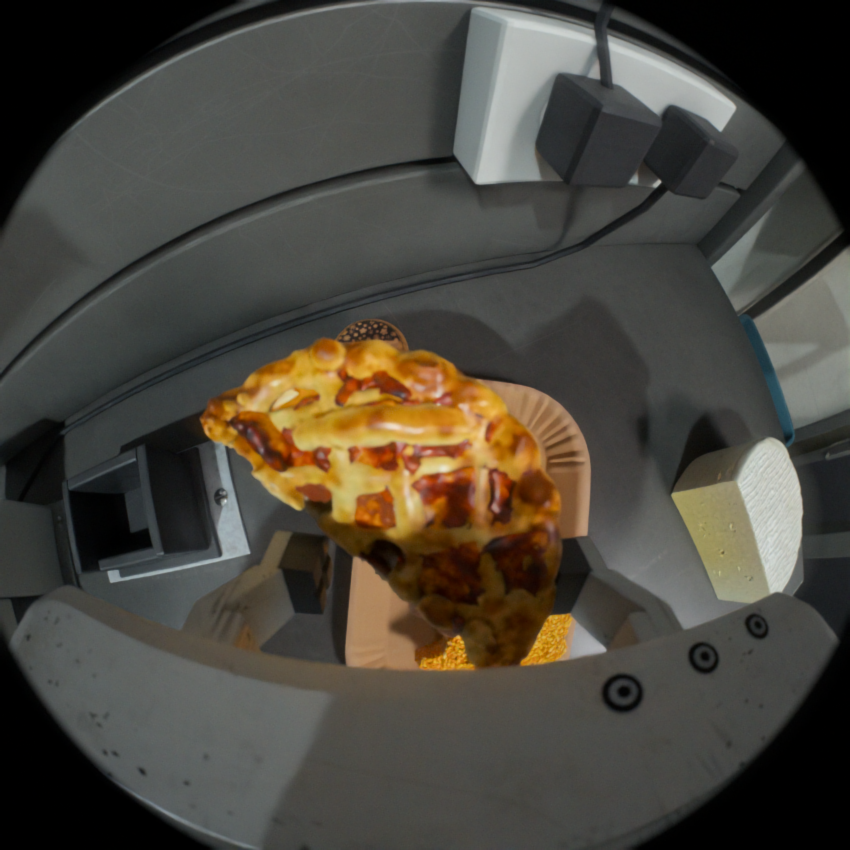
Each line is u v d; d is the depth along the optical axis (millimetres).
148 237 118
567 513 200
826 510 621
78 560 135
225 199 123
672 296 254
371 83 91
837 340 538
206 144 90
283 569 82
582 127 81
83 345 152
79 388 185
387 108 106
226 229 140
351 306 231
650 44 66
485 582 82
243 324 221
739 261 372
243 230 146
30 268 78
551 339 237
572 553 91
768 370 597
